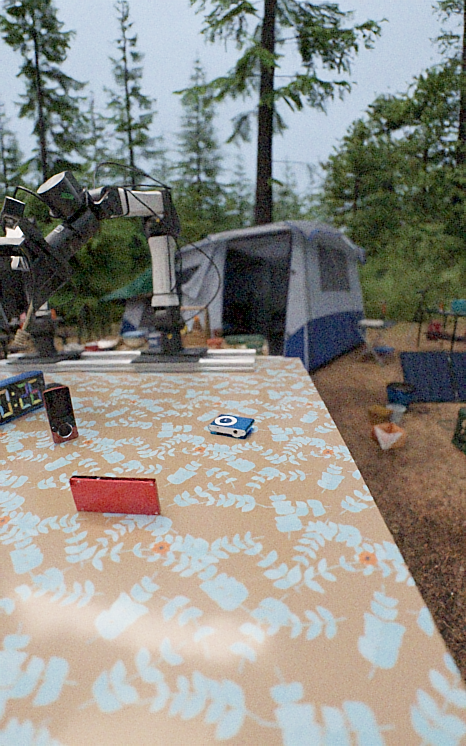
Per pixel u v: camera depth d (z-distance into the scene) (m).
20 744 0.111
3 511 0.280
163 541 0.250
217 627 0.173
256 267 6.584
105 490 0.276
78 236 0.513
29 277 0.537
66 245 0.492
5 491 0.313
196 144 9.428
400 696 0.126
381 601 0.181
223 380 0.732
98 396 0.645
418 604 0.175
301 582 0.203
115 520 0.275
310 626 0.170
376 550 0.225
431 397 2.514
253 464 0.370
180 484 0.334
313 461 0.368
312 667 0.146
